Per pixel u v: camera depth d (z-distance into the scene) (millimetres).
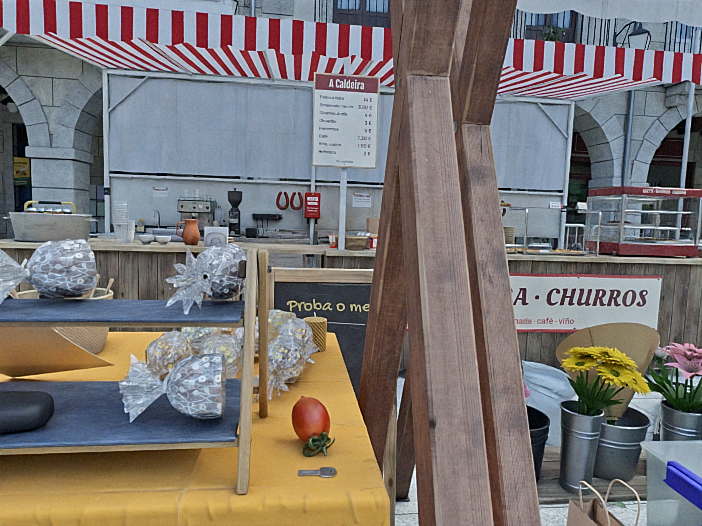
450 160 710
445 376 605
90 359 863
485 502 563
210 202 4657
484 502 562
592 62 3013
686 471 1099
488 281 993
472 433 586
